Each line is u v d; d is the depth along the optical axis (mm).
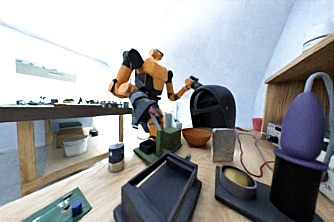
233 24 861
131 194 102
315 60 222
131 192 104
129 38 1412
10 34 1321
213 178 181
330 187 145
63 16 1096
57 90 1727
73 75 1886
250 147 338
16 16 1126
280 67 743
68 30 1310
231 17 831
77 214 111
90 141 1349
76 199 129
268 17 746
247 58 1021
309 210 103
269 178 189
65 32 1352
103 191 144
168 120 2204
